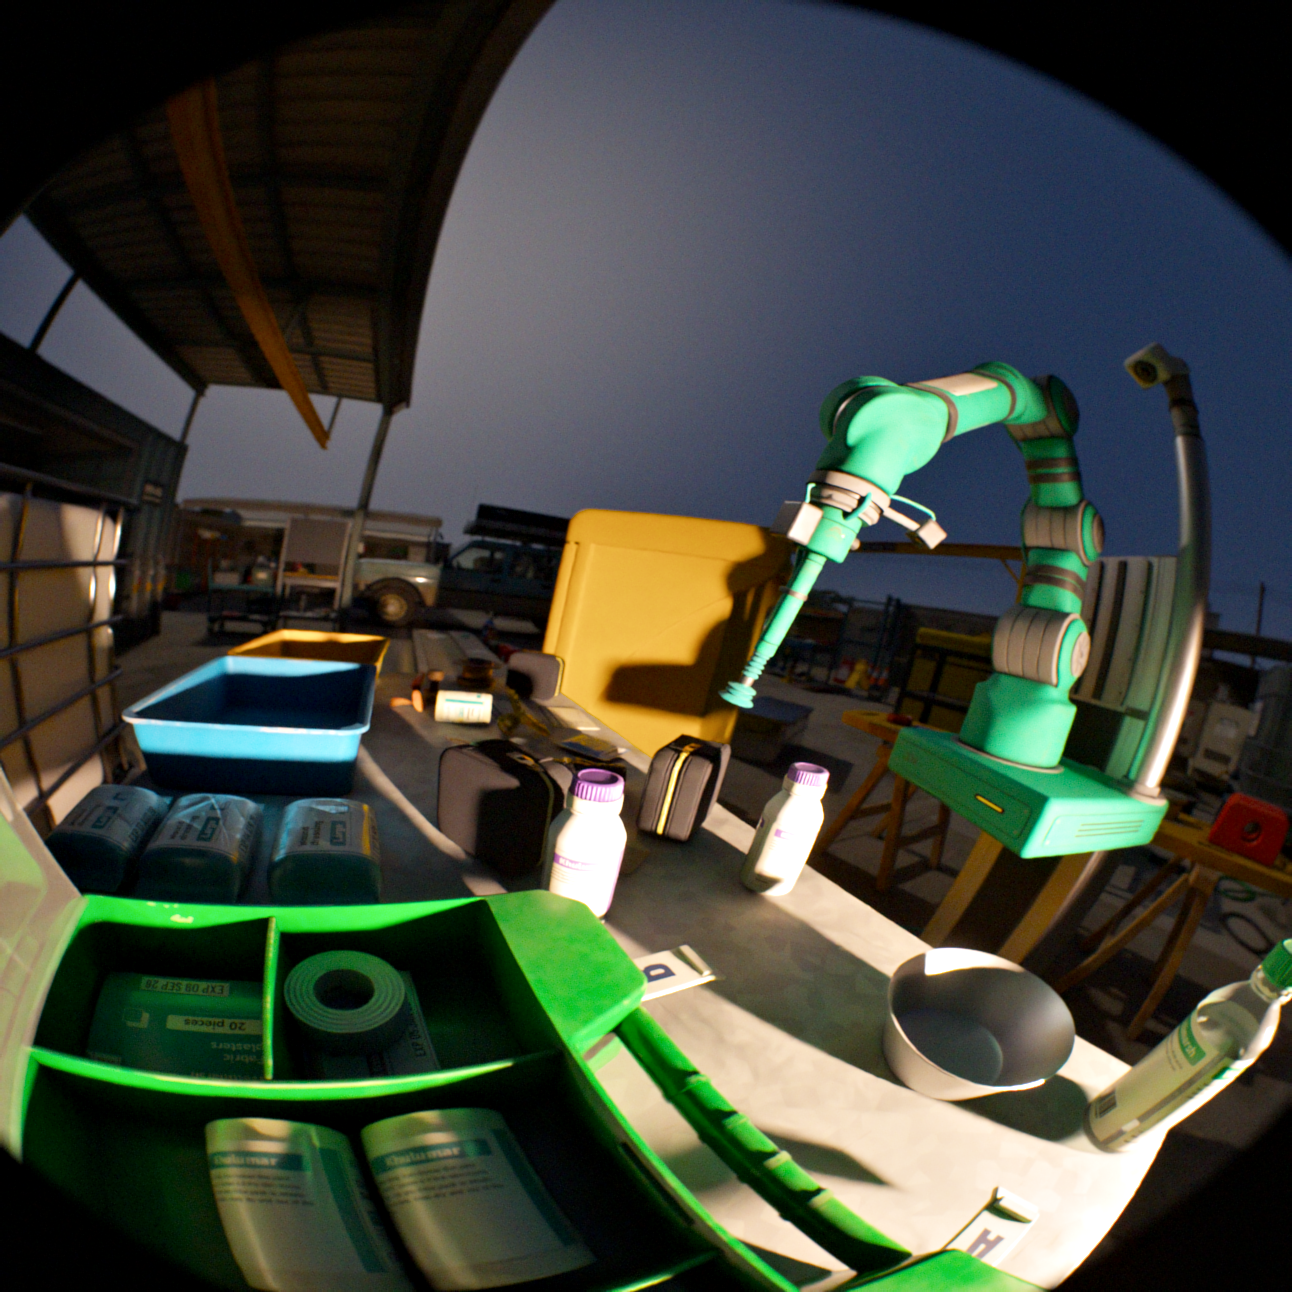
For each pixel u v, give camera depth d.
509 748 0.354
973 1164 0.077
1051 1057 0.114
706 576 1.332
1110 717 0.491
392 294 1.998
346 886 0.238
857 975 0.244
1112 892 1.322
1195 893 0.682
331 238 1.388
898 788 1.466
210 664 0.472
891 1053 0.158
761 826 0.348
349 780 0.388
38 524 0.505
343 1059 0.120
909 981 0.203
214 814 0.242
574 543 1.494
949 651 2.596
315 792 0.372
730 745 2.939
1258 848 0.442
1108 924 0.928
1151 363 0.254
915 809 2.321
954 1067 0.149
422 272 1.830
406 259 1.685
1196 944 0.779
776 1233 0.062
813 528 0.338
